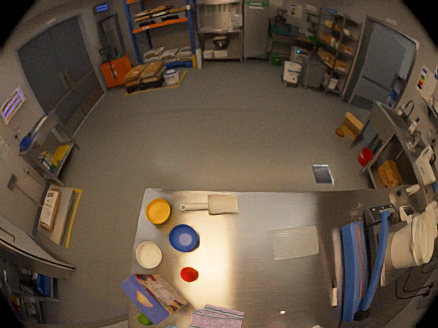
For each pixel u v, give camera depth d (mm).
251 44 3058
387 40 953
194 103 2468
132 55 3569
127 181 1745
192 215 619
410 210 460
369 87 2025
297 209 610
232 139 2010
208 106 2402
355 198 607
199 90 2691
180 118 2279
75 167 1915
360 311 256
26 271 598
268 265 503
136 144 2054
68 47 1485
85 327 268
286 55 3533
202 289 467
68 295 893
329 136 2023
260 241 554
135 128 2240
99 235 1383
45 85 1325
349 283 375
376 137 1734
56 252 1178
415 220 253
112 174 1808
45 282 703
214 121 2203
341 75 2396
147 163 1870
